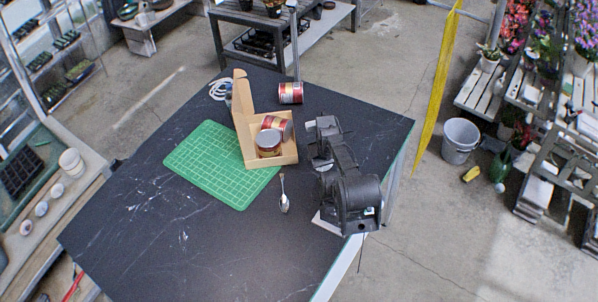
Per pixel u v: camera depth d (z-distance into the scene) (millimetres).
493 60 2582
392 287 1932
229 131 1556
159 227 1251
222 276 1132
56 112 3040
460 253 2042
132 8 3382
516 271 1927
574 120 1696
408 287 1926
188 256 1177
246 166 1401
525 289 1842
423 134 477
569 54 2155
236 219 1275
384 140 1504
